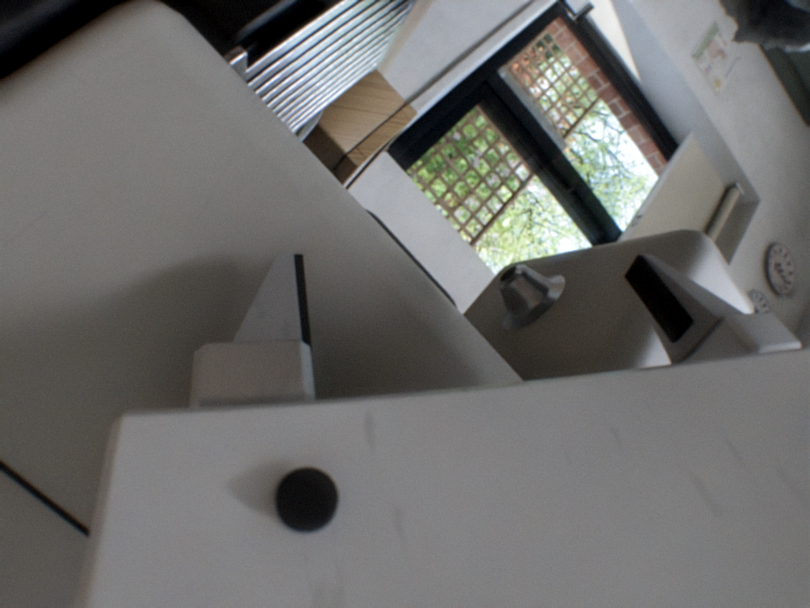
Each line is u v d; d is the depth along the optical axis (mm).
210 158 102
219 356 64
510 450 51
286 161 109
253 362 65
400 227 1117
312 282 109
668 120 1779
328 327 109
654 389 62
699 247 163
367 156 451
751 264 1670
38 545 86
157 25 99
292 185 108
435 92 1158
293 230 107
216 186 102
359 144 449
